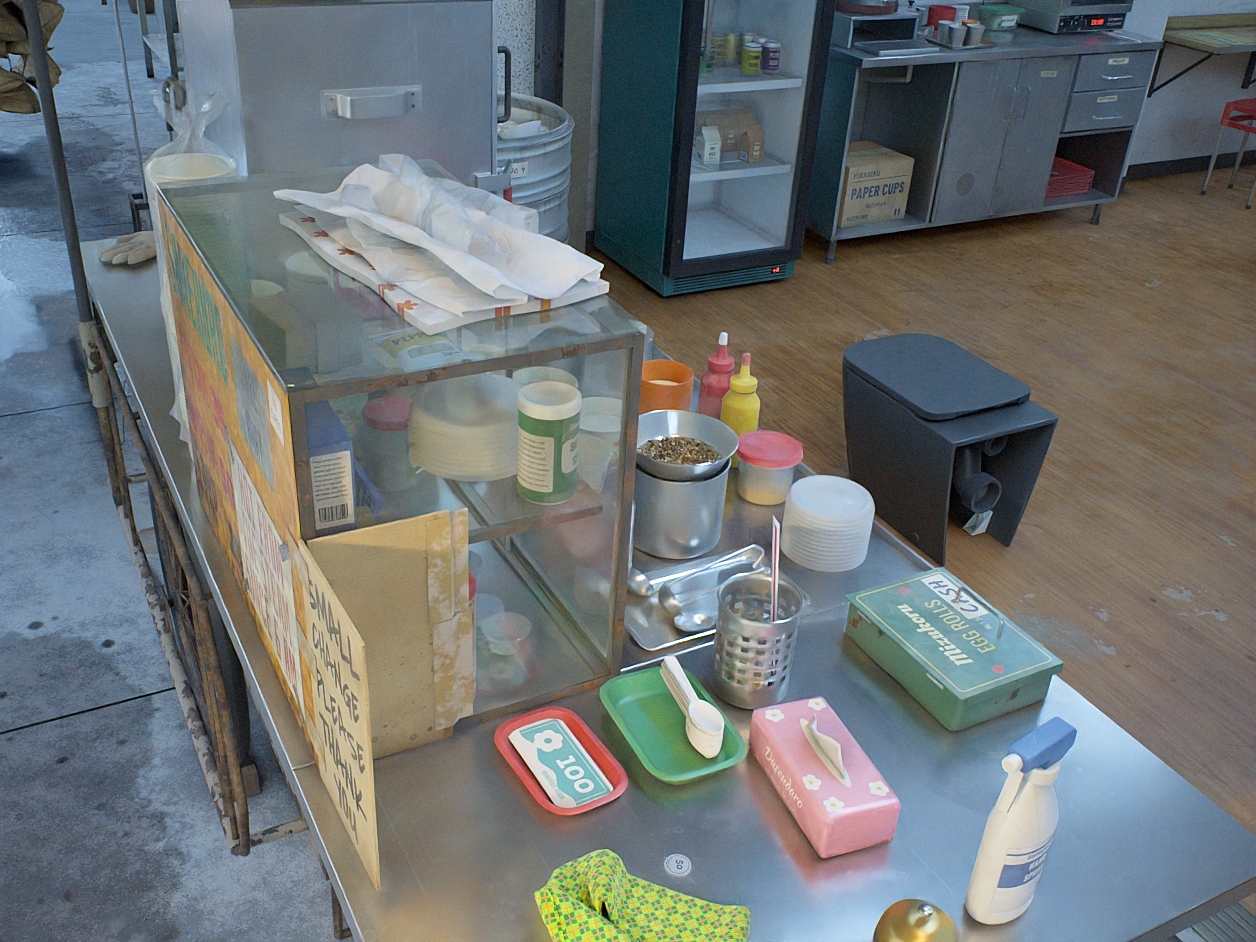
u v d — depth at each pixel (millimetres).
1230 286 5193
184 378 1739
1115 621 3058
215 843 2283
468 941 1201
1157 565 3290
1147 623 3059
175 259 1588
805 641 1644
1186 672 2897
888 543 1865
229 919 2140
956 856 1332
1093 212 5805
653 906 1241
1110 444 3880
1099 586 3188
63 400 3730
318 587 1184
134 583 2958
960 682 1492
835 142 4887
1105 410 4090
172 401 2123
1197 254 5529
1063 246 5517
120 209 5217
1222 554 3357
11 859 2224
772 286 4887
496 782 1387
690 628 1619
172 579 2628
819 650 1629
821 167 4997
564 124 3355
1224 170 6793
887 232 5163
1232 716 2769
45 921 2114
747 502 1944
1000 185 5319
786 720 1413
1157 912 1281
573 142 3953
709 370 2040
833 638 1653
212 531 1787
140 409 2120
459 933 1208
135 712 2573
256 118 2162
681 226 4495
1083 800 1417
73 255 2498
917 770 1444
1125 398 4179
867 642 1615
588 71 3860
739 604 1706
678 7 4164
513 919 1226
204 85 2402
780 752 1373
